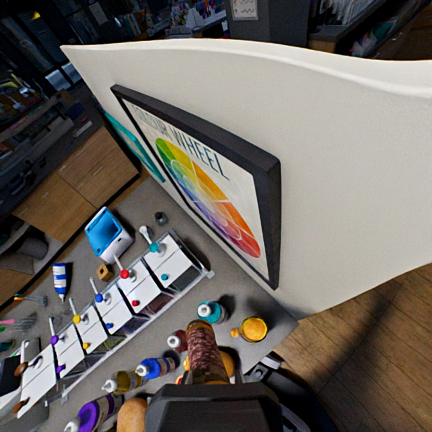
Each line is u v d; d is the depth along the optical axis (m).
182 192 0.526
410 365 1.026
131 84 0.235
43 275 2.196
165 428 0.112
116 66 0.225
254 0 1.001
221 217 0.357
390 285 1.263
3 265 1.802
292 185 0.132
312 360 1.185
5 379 0.635
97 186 2.131
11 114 3.628
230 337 0.648
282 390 1.017
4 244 1.751
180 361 0.638
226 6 1.158
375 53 2.021
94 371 0.670
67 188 1.881
